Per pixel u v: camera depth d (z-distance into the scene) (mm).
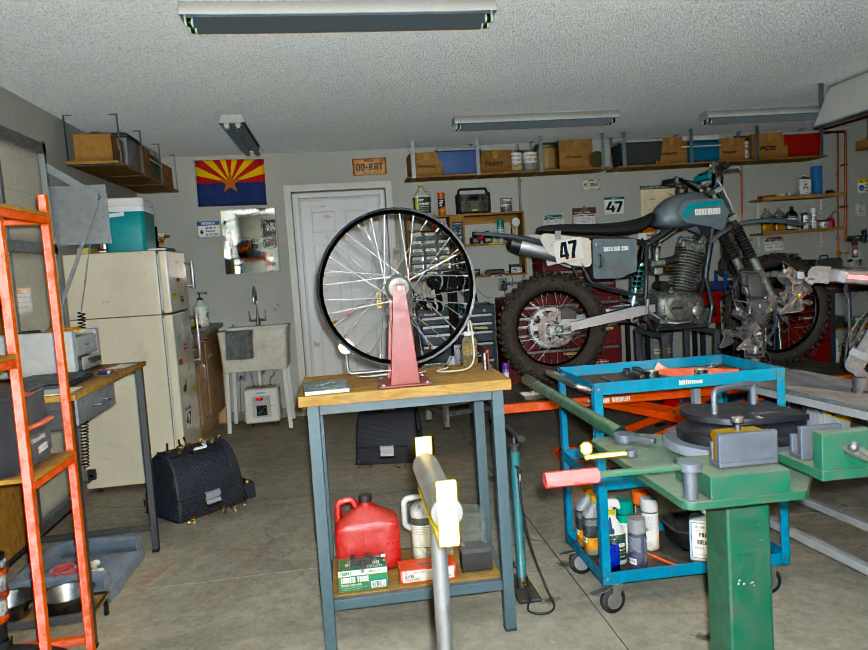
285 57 3653
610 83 4654
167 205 6428
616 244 4366
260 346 6055
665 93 5059
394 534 2725
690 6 3294
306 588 3060
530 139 6627
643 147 6614
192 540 3711
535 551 3290
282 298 6626
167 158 6397
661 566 2664
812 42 4040
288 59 3684
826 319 4656
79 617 2663
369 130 5694
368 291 6823
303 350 6687
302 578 3162
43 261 4215
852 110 4741
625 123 6131
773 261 4573
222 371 6587
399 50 3650
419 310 6312
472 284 2562
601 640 2508
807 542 2757
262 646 2613
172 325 4634
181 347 4815
